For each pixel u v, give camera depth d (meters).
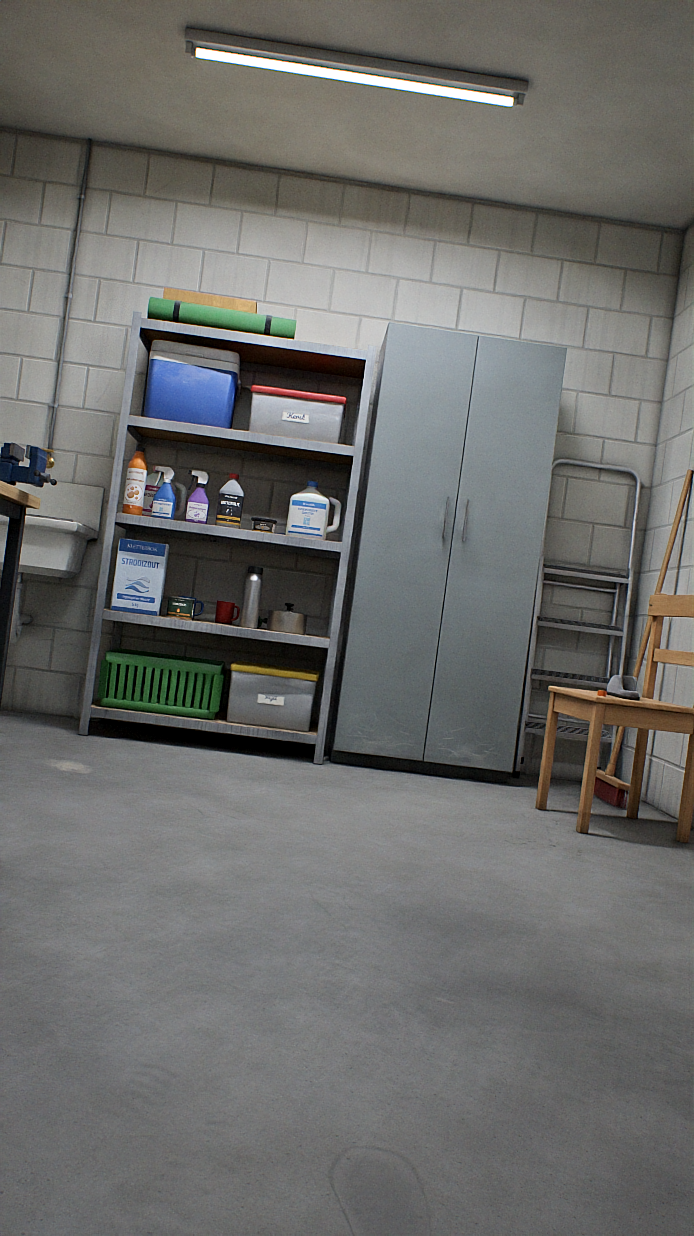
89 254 4.256
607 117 3.539
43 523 3.842
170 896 1.900
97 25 3.379
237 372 3.929
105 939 1.620
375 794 3.346
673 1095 1.312
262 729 3.852
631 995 1.681
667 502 4.150
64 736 3.730
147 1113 1.093
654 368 4.376
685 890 2.519
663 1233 0.992
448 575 3.918
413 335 3.904
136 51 3.510
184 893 1.931
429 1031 1.418
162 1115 1.093
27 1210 0.898
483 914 2.058
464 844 2.727
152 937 1.659
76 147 4.250
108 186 4.257
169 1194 0.950
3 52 3.632
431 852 2.574
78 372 4.258
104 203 4.257
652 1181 1.088
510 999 1.587
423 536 3.912
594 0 2.915
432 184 4.249
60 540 3.869
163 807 2.698
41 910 1.722
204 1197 0.952
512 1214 0.991
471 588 3.923
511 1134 1.152
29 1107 1.073
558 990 1.658
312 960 1.648
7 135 4.236
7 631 3.351
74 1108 1.083
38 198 4.244
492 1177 1.054
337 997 1.501
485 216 4.335
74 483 4.261
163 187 4.268
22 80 3.818
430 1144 1.105
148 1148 1.024
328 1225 0.933
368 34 3.228
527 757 4.364
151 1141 1.038
